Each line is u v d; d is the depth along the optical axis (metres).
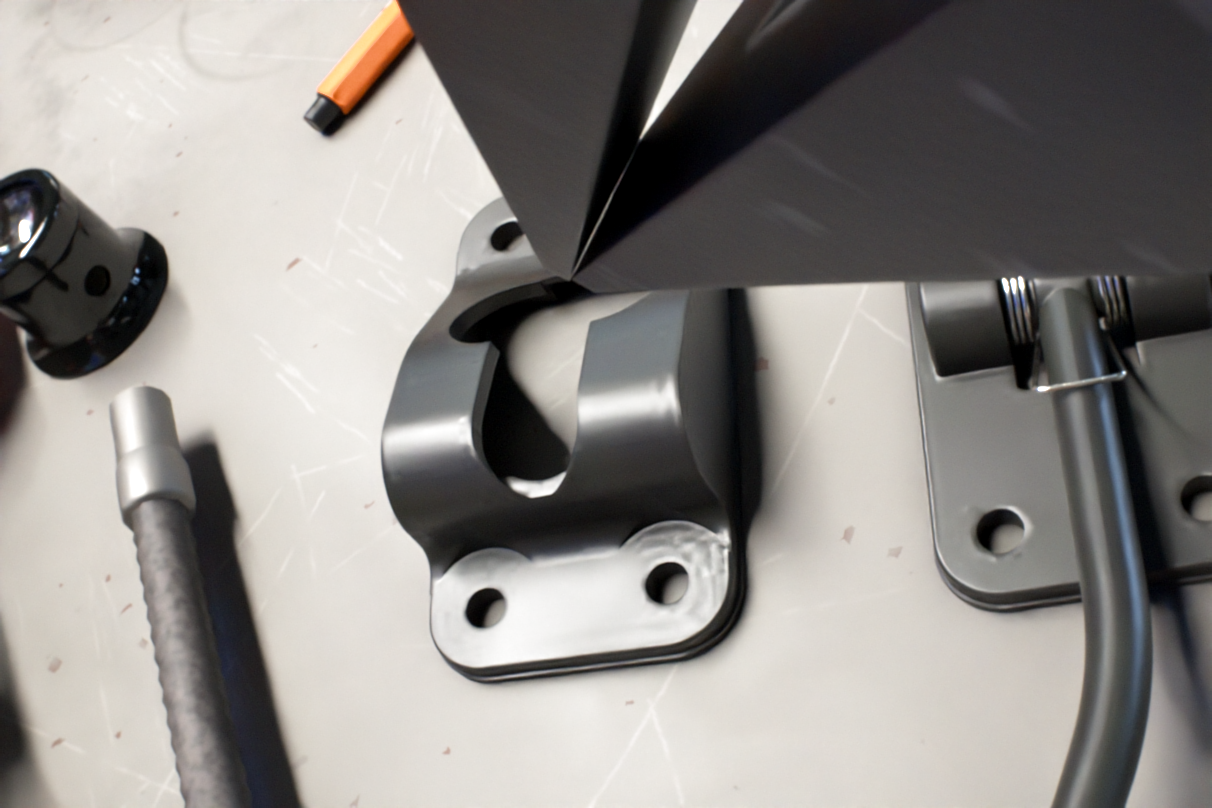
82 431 0.272
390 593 0.226
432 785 0.207
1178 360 0.190
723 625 0.200
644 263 0.069
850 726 0.188
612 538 0.209
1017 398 0.196
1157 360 0.191
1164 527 0.179
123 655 0.241
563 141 0.059
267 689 0.226
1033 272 0.050
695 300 0.210
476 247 0.249
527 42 0.051
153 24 0.333
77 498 0.263
